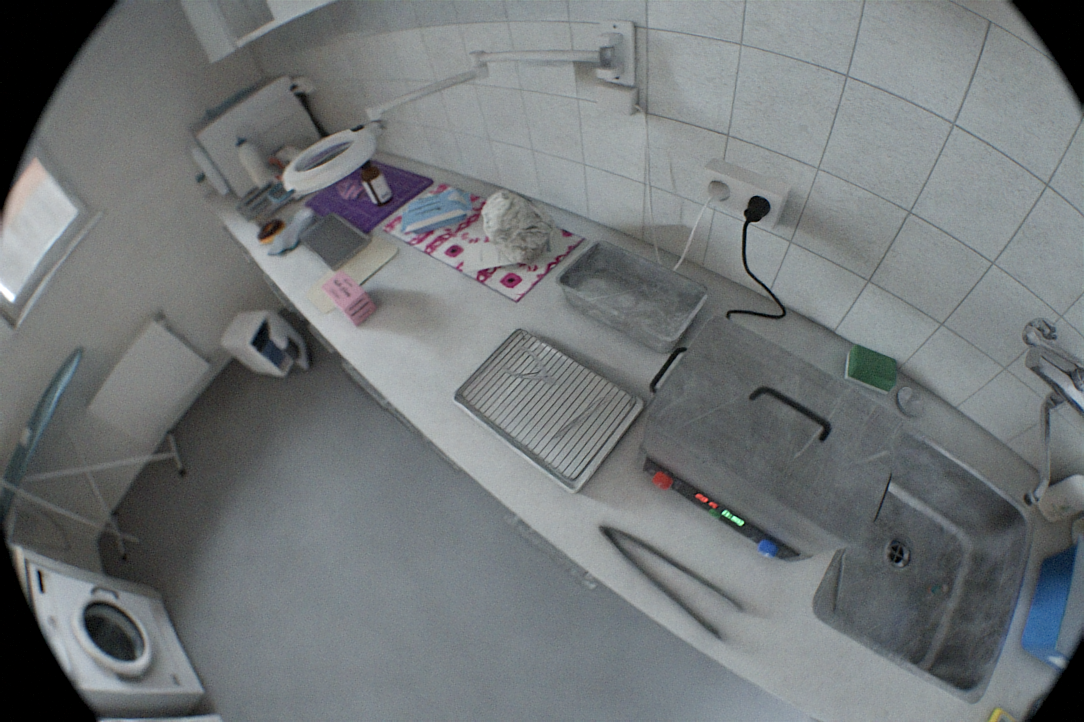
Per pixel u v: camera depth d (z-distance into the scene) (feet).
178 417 6.214
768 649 1.423
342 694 3.666
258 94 3.678
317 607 4.284
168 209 4.497
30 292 2.780
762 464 1.220
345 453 5.448
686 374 1.427
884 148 1.266
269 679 3.719
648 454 1.668
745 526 1.530
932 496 1.963
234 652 3.894
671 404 1.373
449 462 3.999
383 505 4.980
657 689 3.529
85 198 3.174
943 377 1.787
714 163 1.886
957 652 1.352
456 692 3.688
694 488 1.587
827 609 1.457
